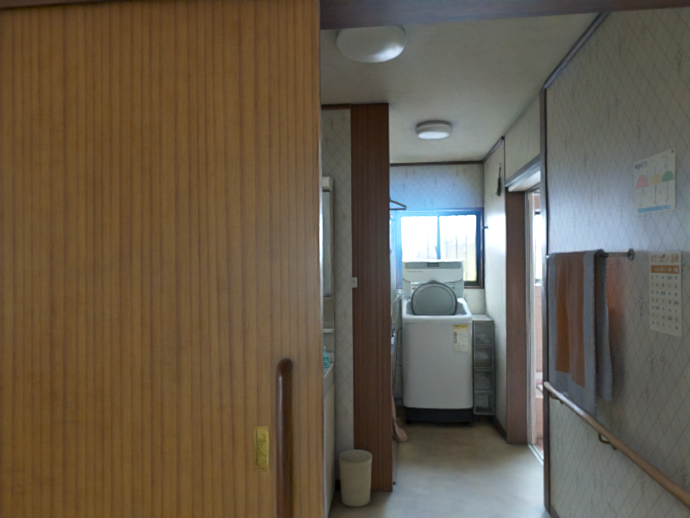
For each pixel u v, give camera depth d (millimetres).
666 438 1491
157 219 1060
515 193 3701
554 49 2236
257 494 1036
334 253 2982
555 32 2071
